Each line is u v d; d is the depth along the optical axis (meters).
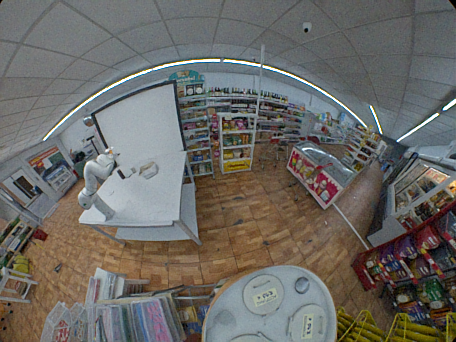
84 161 1.861
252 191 1.905
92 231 0.843
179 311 0.257
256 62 1.426
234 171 2.316
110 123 0.790
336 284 0.401
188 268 0.875
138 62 0.768
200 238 1.223
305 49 0.581
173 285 0.668
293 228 1.238
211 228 1.353
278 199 1.716
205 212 1.570
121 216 0.546
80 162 1.762
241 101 2.721
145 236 0.943
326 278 0.523
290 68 1.362
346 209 1.232
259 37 0.616
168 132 1.202
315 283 0.211
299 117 3.311
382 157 2.864
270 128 3.475
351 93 1.068
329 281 0.475
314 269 0.680
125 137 1.004
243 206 1.651
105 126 0.772
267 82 2.628
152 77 1.612
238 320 0.154
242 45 0.859
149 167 0.979
